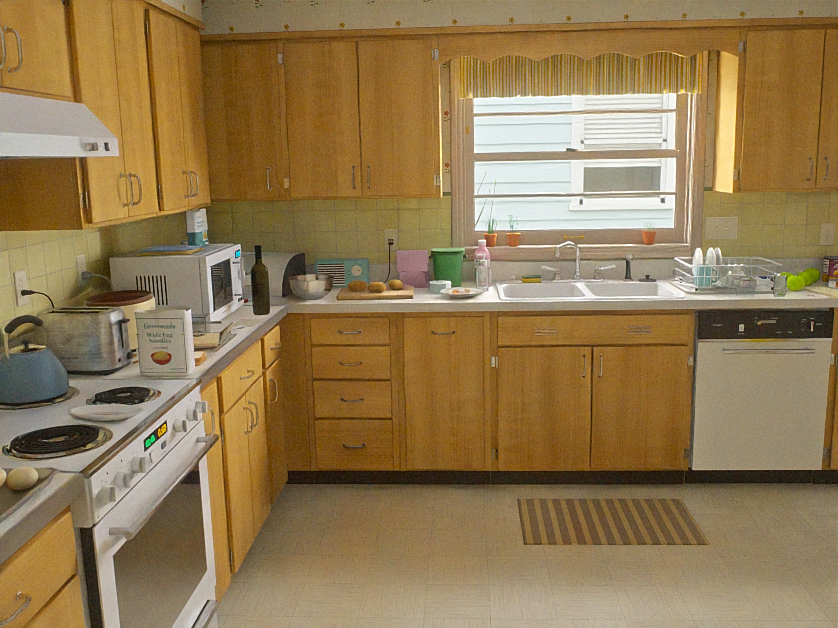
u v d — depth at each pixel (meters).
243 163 3.901
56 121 2.055
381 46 3.765
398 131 3.834
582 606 2.855
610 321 3.668
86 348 2.507
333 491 3.903
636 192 4.227
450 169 4.179
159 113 2.962
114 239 3.361
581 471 3.909
